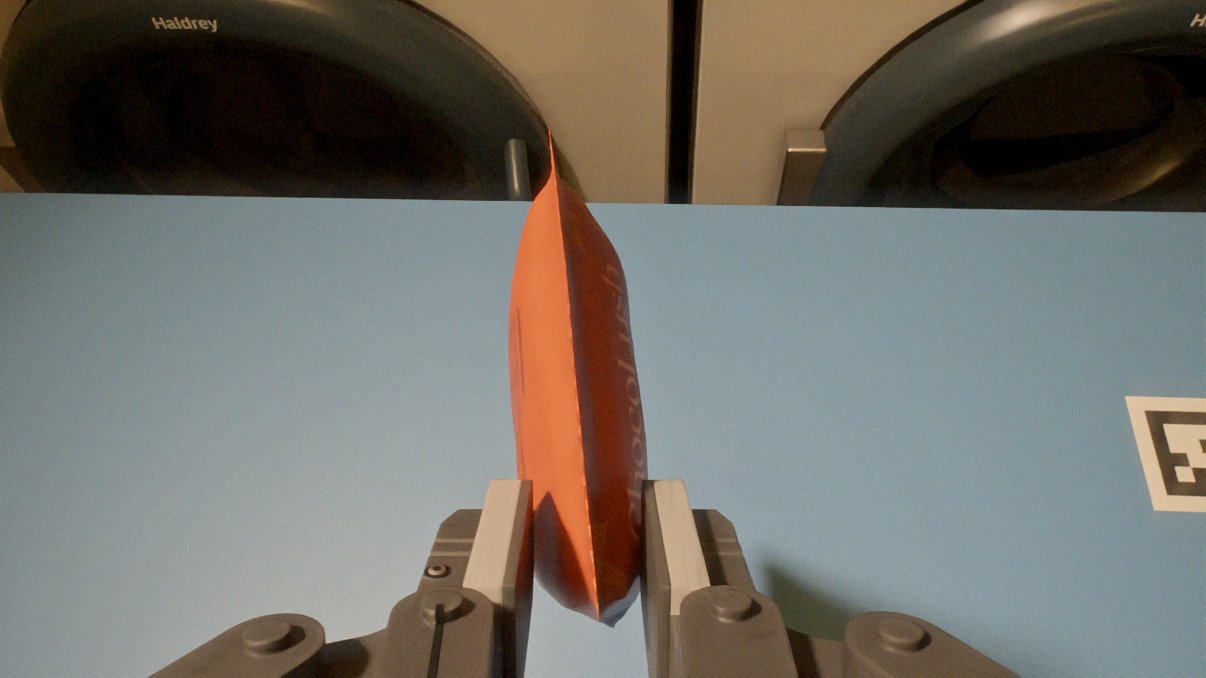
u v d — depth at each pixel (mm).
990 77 647
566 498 144
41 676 441
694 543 124
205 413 509
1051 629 431
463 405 504
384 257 557
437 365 518
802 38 686
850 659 99
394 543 466
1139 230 543
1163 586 439
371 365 519
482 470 484
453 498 477
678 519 132
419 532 468
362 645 107
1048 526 456
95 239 574
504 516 132
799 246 548
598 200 871
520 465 162
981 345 509
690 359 512
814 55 700
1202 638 426
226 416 507
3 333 541
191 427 505
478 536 126
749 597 106
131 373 524
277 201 583
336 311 539
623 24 681
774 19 671
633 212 566
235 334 534
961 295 526
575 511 143
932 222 553
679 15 1706
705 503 470
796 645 108
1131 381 494
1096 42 615
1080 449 475
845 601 442
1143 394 490
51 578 465
